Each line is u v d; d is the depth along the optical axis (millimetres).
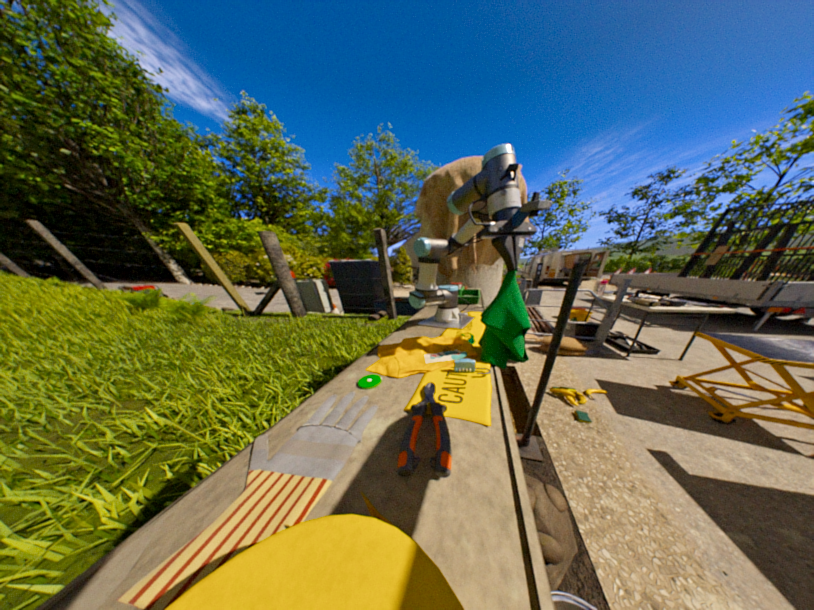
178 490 456
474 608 137
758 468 887
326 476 221
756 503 760
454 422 301
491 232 355
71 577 326
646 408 1269
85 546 364
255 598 75
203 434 617
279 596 76
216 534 174
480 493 206
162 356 1237
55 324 1865
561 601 446
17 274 3166
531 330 2850
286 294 2090
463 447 259
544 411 1267
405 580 79
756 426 1109
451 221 1785
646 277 3938
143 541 183
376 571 81
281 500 200
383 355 533
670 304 1684
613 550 646
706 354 1976
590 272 7710
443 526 180
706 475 864
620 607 539
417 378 423
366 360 524
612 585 576
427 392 356
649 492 806
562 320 659
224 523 181
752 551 635
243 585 79
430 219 1952
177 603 75
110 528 389
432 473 227
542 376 787
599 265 7148
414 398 357
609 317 2040
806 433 1056
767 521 707
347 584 78
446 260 1965
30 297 2308
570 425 1152
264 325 1966
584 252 8335
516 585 150
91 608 146
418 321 881
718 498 779
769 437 1039
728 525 699
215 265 2143
